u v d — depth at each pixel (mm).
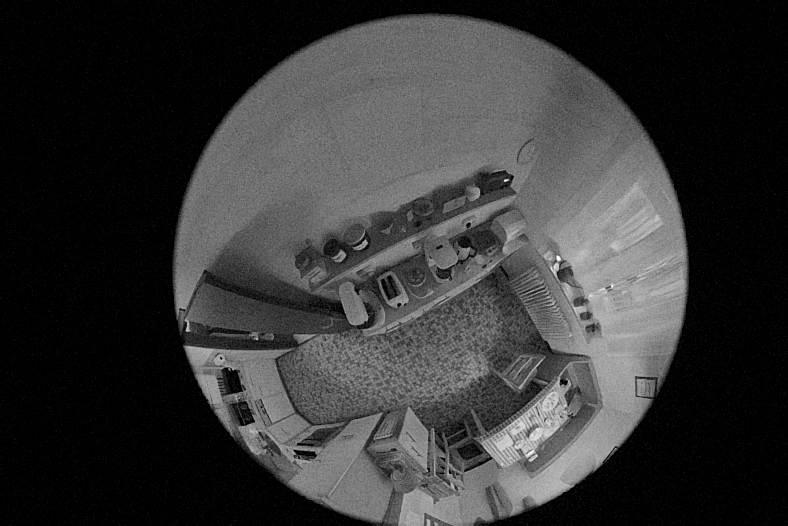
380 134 360
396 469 503
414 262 1323
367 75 149
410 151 482
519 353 1456
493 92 296
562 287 1193
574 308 1103
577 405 862
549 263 1293
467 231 1417
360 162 420
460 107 354
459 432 1215
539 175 915
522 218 1317
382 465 534
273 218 351
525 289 1686
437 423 1417
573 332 1196
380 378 1680
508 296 2095
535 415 849
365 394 1570
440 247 1016
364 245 644
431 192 764
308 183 360
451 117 392
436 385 1656
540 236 1271
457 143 529
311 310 727
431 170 624
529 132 555
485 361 1763
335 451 557
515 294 2103
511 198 1295
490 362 1754
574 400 938
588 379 887
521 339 1848
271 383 1127
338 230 639
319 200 447
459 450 911
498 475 626
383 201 654
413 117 347
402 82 209
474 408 1496
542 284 1394
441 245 1022
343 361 1741
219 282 168
